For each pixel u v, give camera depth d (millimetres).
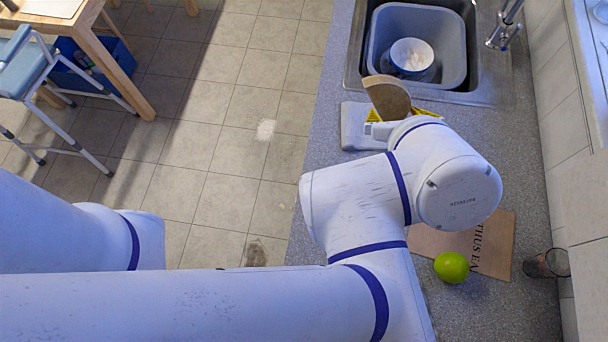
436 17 1134
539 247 766
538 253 761
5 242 294
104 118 2018
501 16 970
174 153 1911
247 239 1704
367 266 356
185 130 1971
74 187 1841
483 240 772
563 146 779
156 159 1898
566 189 297
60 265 370
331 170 422
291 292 239
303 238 787
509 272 742
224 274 220
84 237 401
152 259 550
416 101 933
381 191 389
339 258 381
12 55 1189
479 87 945
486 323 705
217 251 1683
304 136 1936
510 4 1075
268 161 1877
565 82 805
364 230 376
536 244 769
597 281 248
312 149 880
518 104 922
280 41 2230
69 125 2004
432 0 1129
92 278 164
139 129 1981
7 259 303
